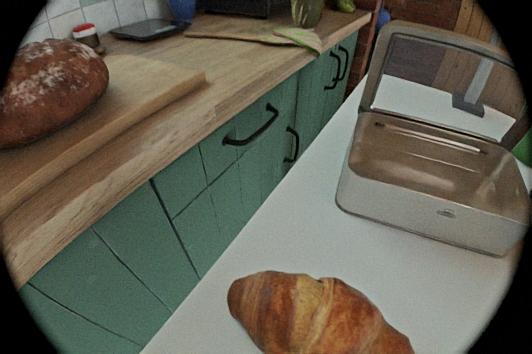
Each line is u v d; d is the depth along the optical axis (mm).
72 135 254
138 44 573
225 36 568
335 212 241
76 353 312
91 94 268
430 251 208
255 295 154
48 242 199
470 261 198
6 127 200
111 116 281
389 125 284
